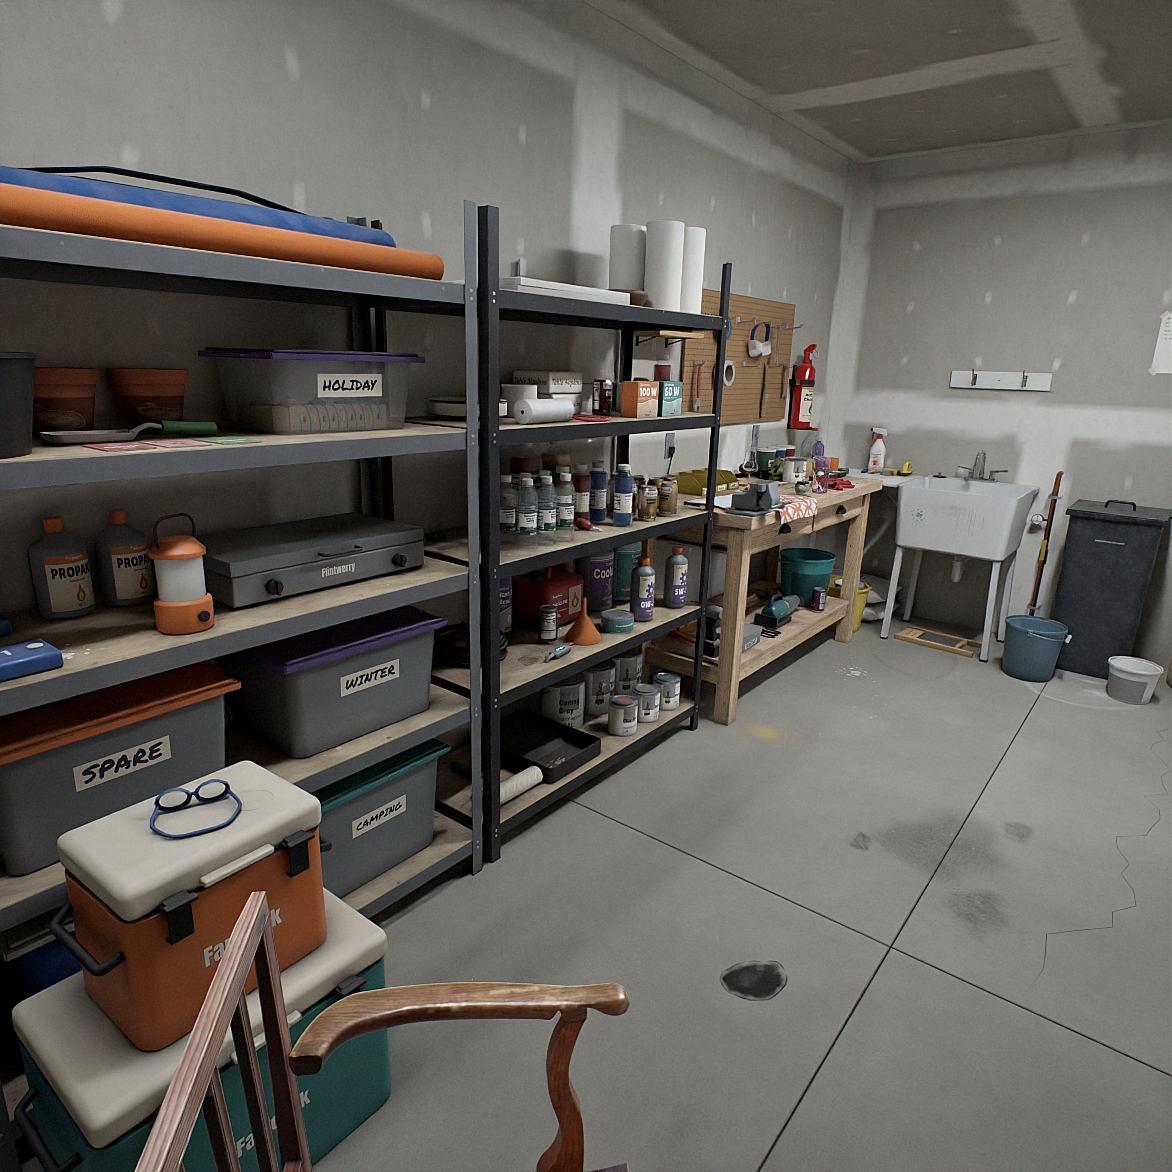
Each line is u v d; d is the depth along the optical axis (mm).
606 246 2916
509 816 2369
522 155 2508
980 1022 1818
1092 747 3185
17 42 1473
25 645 1352
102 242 1243
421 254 1764
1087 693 3728
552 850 2410
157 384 1592
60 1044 1224
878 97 3411
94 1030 1251
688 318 2605
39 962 1434
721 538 3142
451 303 1912
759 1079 1656
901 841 2510
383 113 2096
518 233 2560
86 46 1557
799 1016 1820
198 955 1235
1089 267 3944
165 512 1852
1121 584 3772
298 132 1925
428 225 2277
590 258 2859
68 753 1398
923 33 2755
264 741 1904
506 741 2768
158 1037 1210
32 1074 1274
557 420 2259
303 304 2022
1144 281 3820
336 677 1832
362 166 2077
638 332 3099
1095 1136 1553
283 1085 848
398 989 944
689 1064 1687
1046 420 4192
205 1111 653
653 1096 1610
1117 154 3786
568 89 2611
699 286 2701
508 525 2299
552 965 1951
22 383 1222
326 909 1539
